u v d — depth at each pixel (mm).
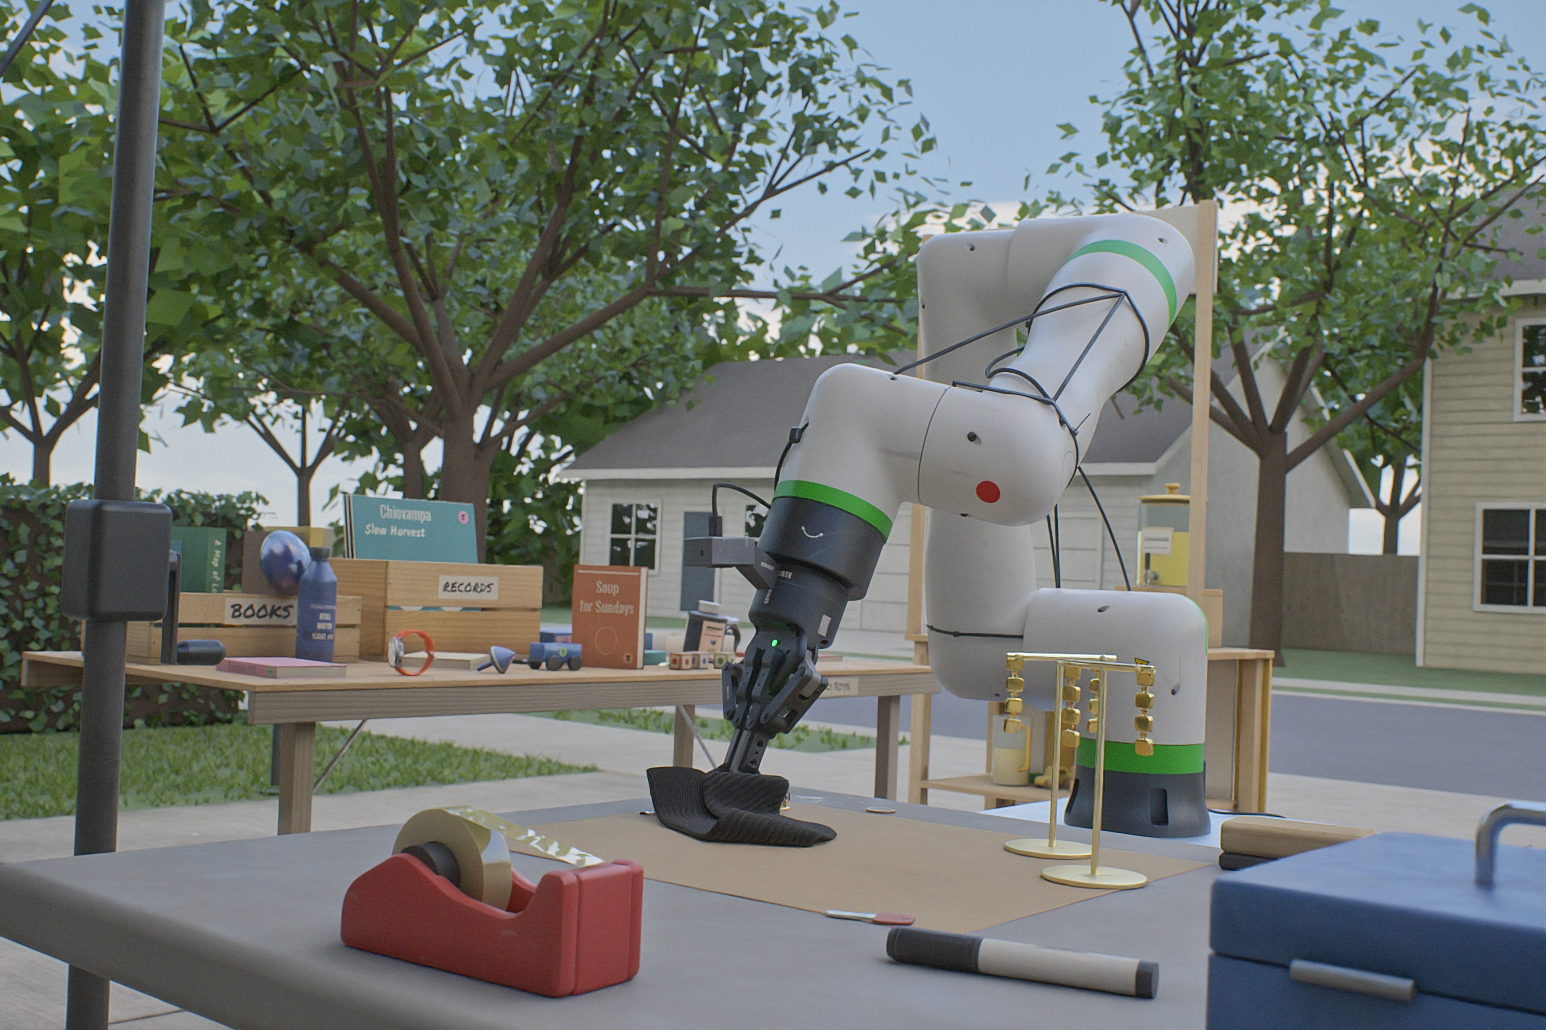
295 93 11150
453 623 3232
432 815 811
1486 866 575
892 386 1378
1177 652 1719
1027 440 1328
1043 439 1333
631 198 11620
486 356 11585
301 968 778
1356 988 532
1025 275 1699
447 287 13173
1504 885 575
